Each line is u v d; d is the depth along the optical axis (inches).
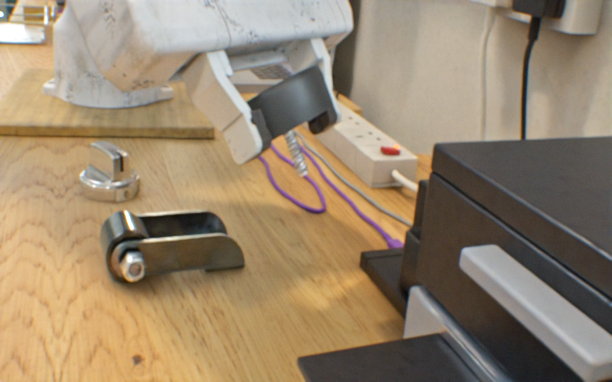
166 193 24.42
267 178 26.87
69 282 18.00
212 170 27.13
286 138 13.45
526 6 23.28
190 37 10.89
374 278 19.47
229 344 16.06
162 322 16.66
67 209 22.31
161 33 10.31
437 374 10.13
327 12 15.07
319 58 14.64
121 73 10.61
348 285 19.32
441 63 32.69
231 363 15.38
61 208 22.34
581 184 9.94
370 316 17.86
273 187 26.01
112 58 10.49
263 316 17.36
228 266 19.35
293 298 18.35
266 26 12.83
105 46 10.54
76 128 29.23
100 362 14.95
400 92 36.91
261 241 21.46
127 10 10.06
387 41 38.13
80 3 10.82
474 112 30.20
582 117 23.82
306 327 17.07
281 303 18.04
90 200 23.18
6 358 14.76
